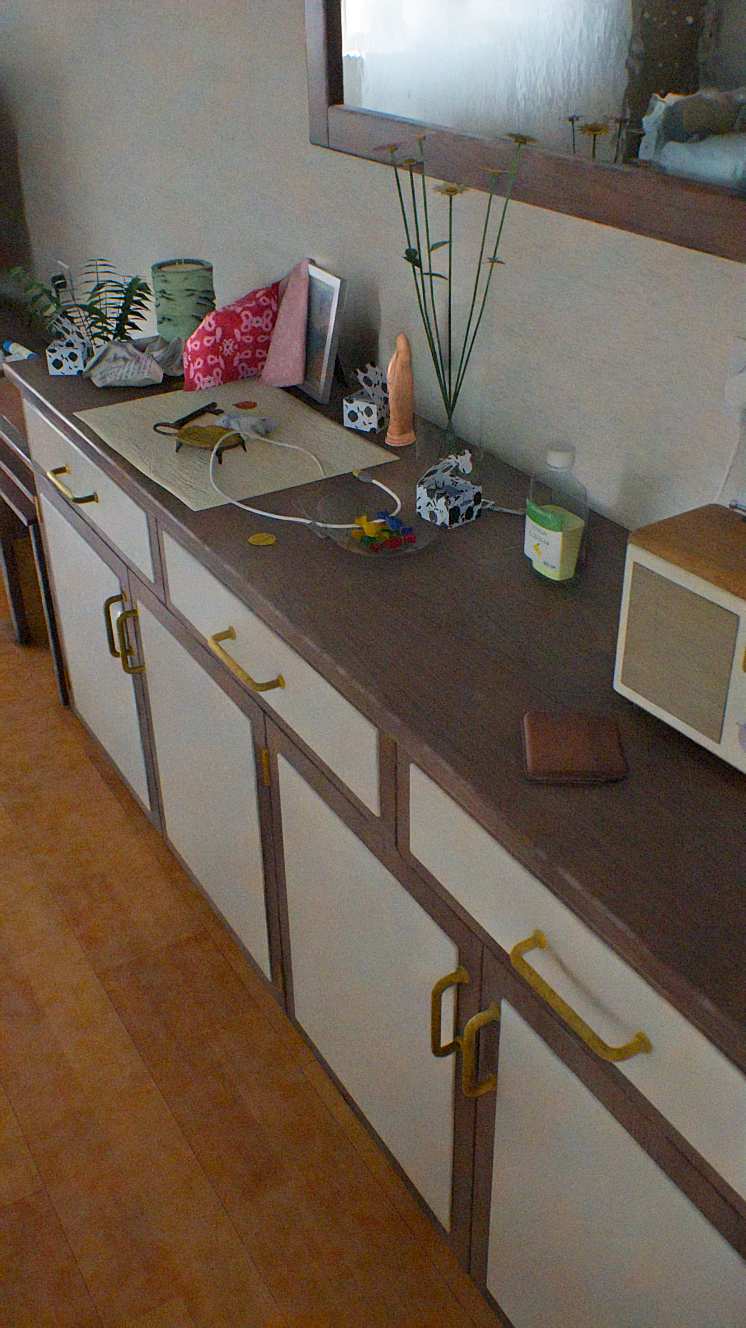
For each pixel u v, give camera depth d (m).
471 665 1.197
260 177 2.069
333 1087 1.790
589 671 1.184
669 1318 1.015
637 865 0.944
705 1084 0.876
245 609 1.413
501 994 1.127
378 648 1.228
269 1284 1.535
